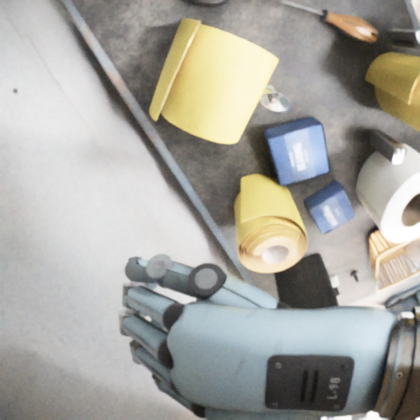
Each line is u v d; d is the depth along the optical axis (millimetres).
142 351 152
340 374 80
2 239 163
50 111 264
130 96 336
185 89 238
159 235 420
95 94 376
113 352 227
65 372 164
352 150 367
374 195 344
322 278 457
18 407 104
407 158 302
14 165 196
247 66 216
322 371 84
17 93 214
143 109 345
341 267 551
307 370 87
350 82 299
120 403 197
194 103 241
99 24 263
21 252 178
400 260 500
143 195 419
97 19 258
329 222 418
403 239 348
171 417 247
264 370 94
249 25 266
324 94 316
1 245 160
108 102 410
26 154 214
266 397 91
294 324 99
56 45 299
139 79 317
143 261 160
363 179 377
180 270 149
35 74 247
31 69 240
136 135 473
